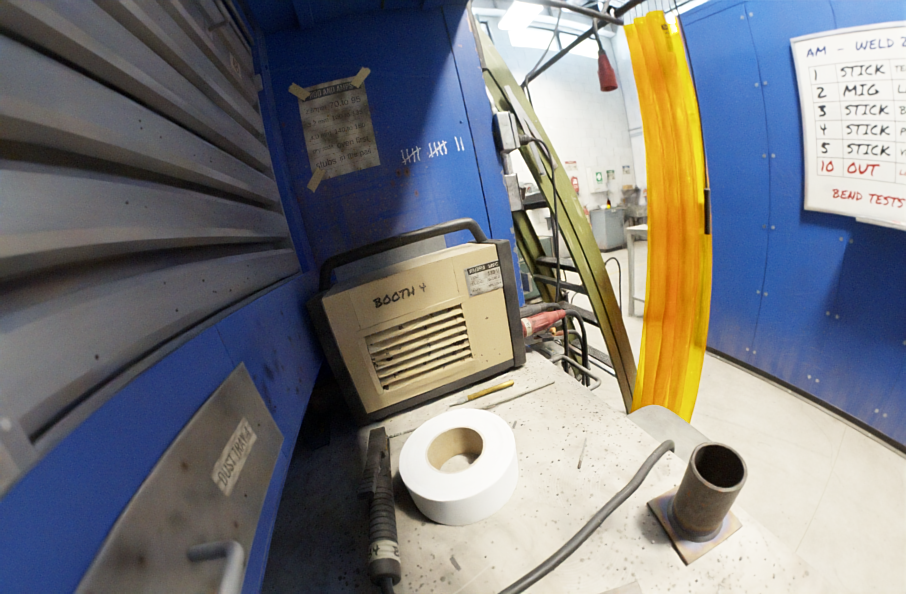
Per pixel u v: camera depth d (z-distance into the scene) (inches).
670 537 8.24
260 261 13.27
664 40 122.89
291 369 12.93
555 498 11.92
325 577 10.03
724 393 54.18
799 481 27.79
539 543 10.16
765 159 36.29
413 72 21.11
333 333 17.02
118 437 2.82
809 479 26.72
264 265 13.75
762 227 43.52
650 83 155.95
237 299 10.29
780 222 38.56
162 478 3.53
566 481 12.58
